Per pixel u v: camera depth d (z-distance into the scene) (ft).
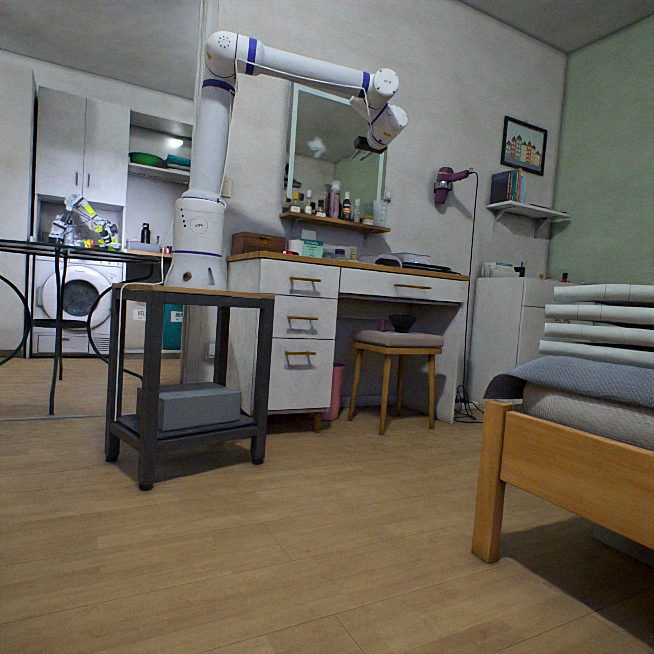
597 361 3.241
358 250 8.500
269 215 7.654
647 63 9.140
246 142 7.376
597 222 9.906
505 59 9.783
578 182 10.316
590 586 3.375
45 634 2.543
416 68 8.760
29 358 11.492
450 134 9.268
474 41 9.356
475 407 9.272
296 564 3.387
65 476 4.637
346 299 8.339
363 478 5.152
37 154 11.800
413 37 8.672
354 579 3.254
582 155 10.256
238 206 7.402
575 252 10.318
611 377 2.995
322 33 7.822
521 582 3.363
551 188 10.778
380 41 8.352
